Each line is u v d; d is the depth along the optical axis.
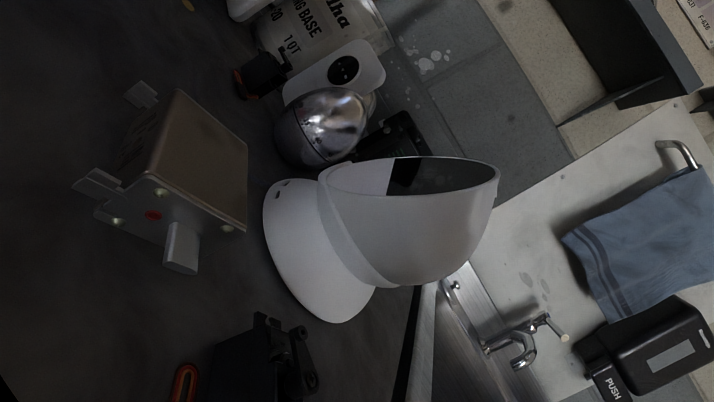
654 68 0.462
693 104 0.603
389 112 0.664
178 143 0.105
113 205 0.088
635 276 0.517
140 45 0.150
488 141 0.657
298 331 0.093
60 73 0.101
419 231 0.152
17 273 0.066
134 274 0.092
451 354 0.540
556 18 0.651
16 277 0.066
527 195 0.637
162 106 0.114
